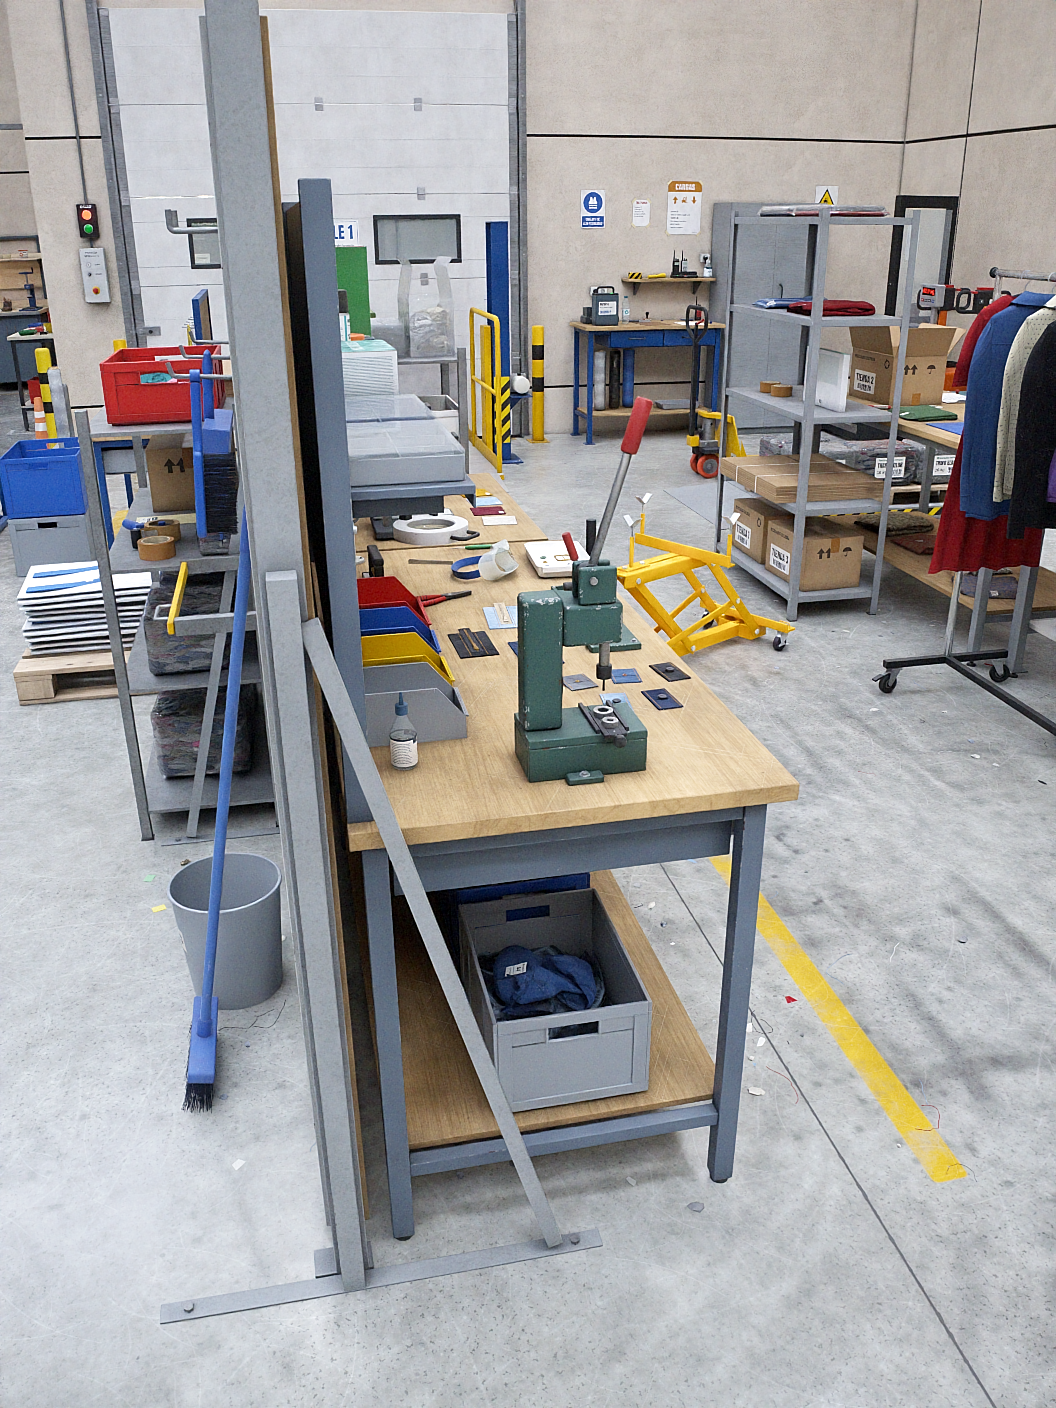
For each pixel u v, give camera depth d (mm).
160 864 3318
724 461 5739
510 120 8753
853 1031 2613
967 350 3808
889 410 5298
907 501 7323
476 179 8873
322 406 1466
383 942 1809
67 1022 2655
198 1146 2295
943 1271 1999
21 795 3722
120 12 7908
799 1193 2173
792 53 9087
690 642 4768
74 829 3511
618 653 2375
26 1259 2031
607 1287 1982
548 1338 1888
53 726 4235
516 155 8863
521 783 1833
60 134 8213
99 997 2743
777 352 9604
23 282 13138
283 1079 2480
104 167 8363
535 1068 2075
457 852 1840
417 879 1676
